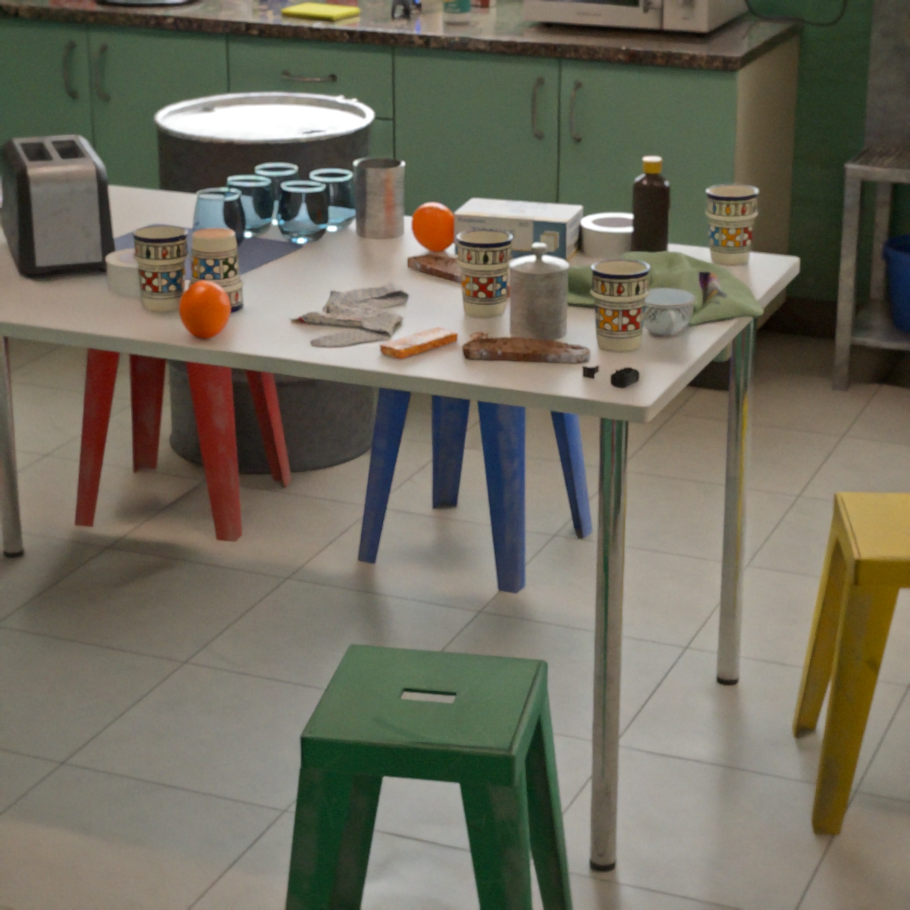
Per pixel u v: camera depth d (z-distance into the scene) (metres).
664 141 5.069
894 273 5.226
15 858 3.267
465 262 3.250
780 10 5.444
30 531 4.455
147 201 3.948
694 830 3.341
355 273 3.503
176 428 4.861
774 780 3.486
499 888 2.703
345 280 3.466
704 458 4.845
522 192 5.249
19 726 3.661
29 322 3.256
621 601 3.086
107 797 3.437
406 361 3.080
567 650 3.932
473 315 3.279
